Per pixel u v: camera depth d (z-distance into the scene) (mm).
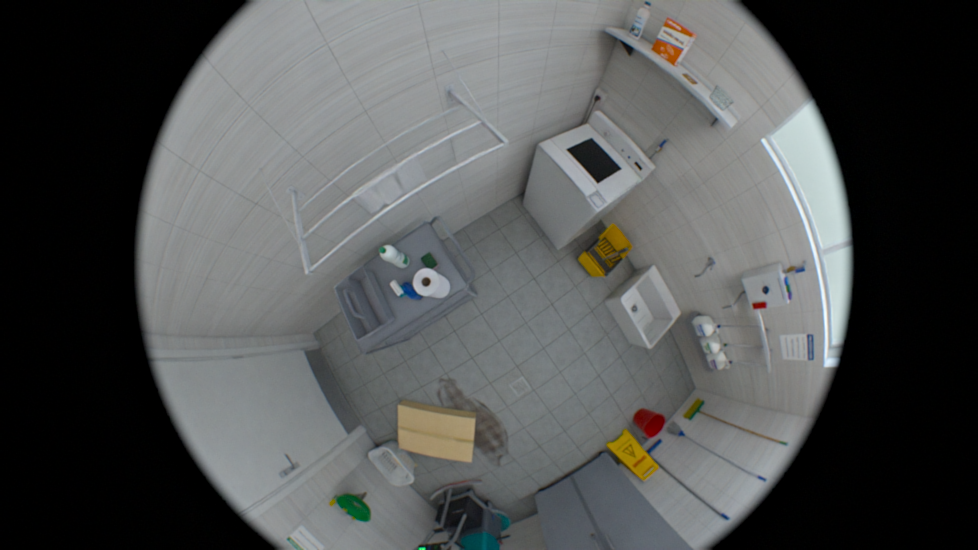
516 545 938
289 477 537
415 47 452
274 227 649
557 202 1482
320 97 409
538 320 1875
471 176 1382
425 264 1124
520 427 1641
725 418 935
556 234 1809
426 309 1102
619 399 1670
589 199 1156
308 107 406
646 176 1180
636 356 1767
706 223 963
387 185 656
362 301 1034
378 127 665
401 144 816
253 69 170
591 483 1162
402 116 690
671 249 1378
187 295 334
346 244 1142
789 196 342
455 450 1473
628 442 1408
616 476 1080
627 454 1292
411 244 1184
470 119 914
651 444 1420
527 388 1734
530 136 1317
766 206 504
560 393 1714
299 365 1374
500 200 2008
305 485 592
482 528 958
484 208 1960
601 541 524
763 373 670
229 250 495
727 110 456
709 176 790
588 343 1817
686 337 1576
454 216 1750
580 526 753
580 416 1649
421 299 1114
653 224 1442
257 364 926
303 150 515
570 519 869
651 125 961
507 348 1821
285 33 160
